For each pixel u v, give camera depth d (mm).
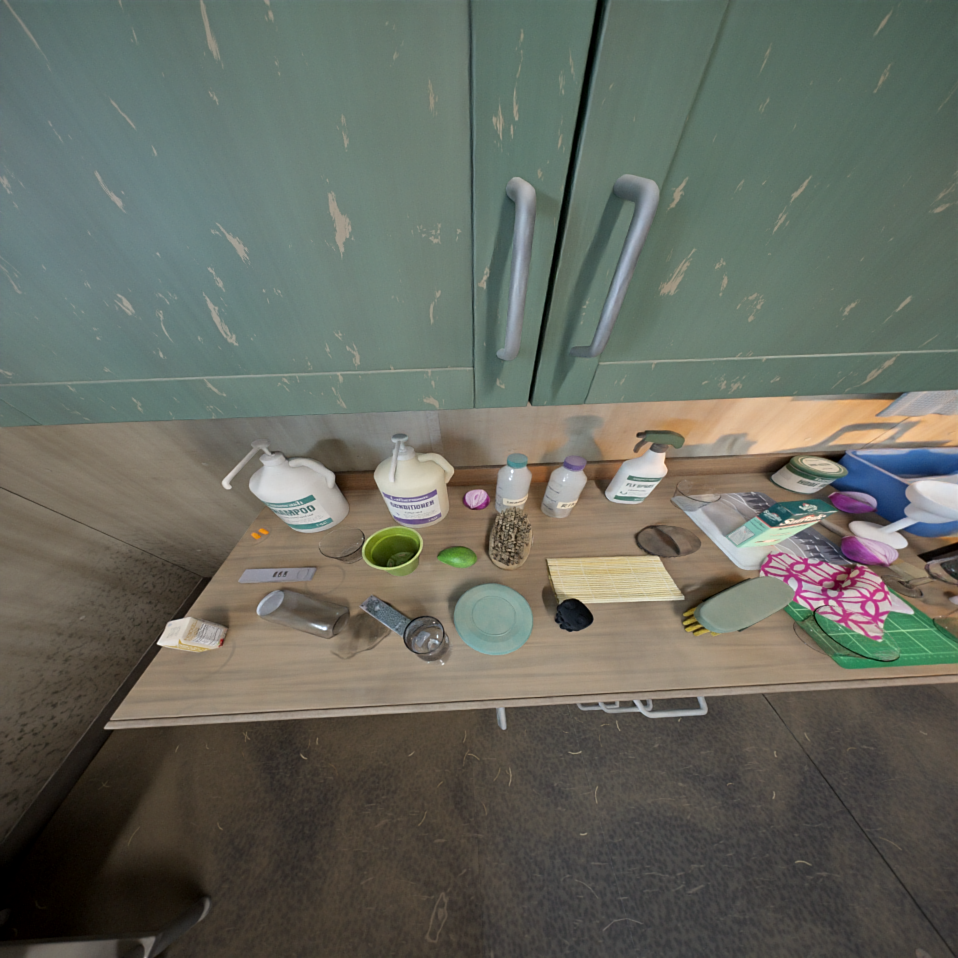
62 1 124
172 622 465
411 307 226
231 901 732
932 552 611
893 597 544
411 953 671
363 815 840
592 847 785
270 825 829
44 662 866
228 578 630
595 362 264
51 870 776
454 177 170
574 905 715
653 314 238
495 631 448
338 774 909
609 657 488
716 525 716
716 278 219
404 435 571
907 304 240
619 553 657
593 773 897
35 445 692
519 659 489
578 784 879
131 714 442
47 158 158
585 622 455
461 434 724
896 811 822
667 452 814
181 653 510
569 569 619
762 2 131
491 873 755
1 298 209
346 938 688
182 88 142
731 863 759
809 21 135
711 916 699
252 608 573
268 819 838
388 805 854
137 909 726
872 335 261
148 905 730
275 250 194
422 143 160
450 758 931
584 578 602
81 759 926
